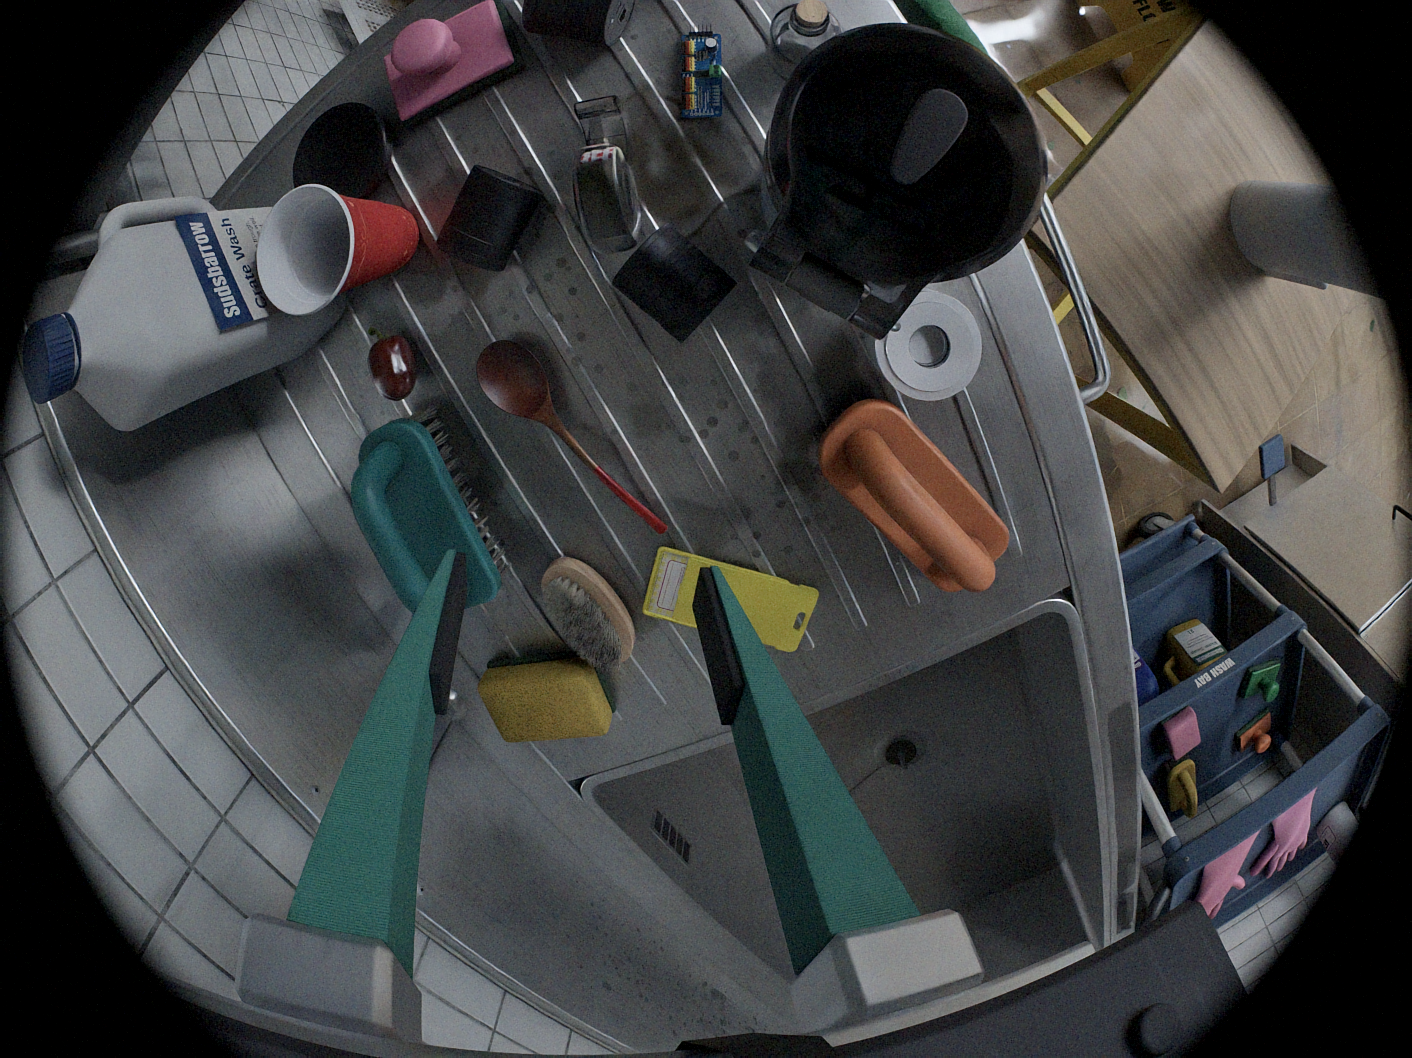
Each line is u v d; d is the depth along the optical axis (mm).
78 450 266
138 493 316
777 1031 780
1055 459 425
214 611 357
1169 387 475
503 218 342
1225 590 1079
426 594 102
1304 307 412
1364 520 807
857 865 71
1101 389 436
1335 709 764
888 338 361
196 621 338
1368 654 630
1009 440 426
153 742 279
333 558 501
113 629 279
